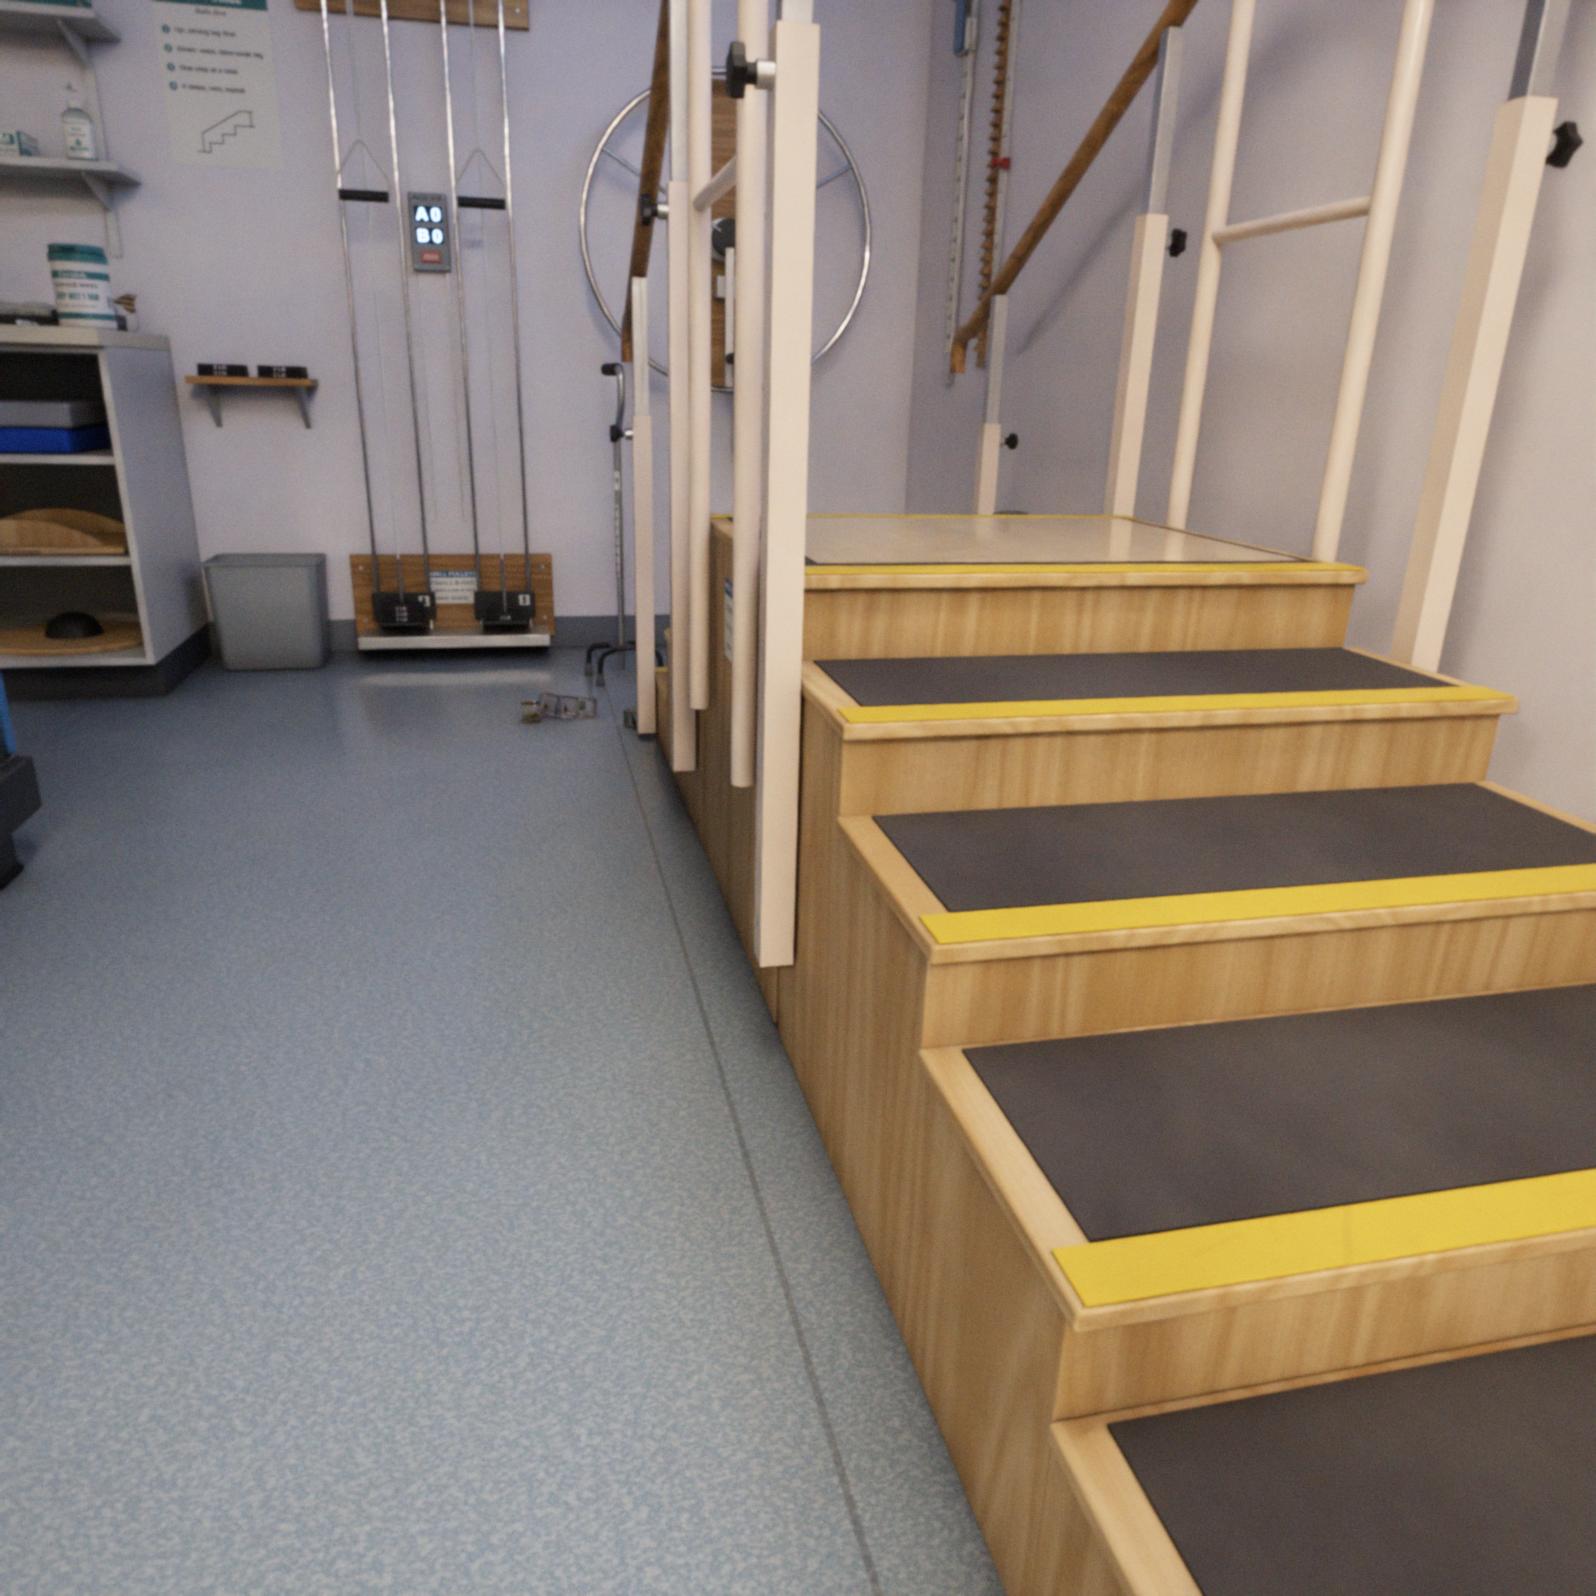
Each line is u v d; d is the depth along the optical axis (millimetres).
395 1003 1599
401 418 3453
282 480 3435
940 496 3550
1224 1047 968
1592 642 1404
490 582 3643
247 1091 1394
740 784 1550
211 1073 1428
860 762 1170
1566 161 1307
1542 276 1446
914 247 3622
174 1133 1313
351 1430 950
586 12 3224
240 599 3285
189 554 3343
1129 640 1505
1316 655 1488
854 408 3742
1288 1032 994
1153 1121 866
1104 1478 698
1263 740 1270
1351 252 1771
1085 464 2634
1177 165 2216
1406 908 1008
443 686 3251
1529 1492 694
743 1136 1337
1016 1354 793
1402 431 1687
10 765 1908
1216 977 1007
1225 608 1521
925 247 3570
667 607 3816
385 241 3295
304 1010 1575
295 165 3188
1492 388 1370
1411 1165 824
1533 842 1157
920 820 1168
